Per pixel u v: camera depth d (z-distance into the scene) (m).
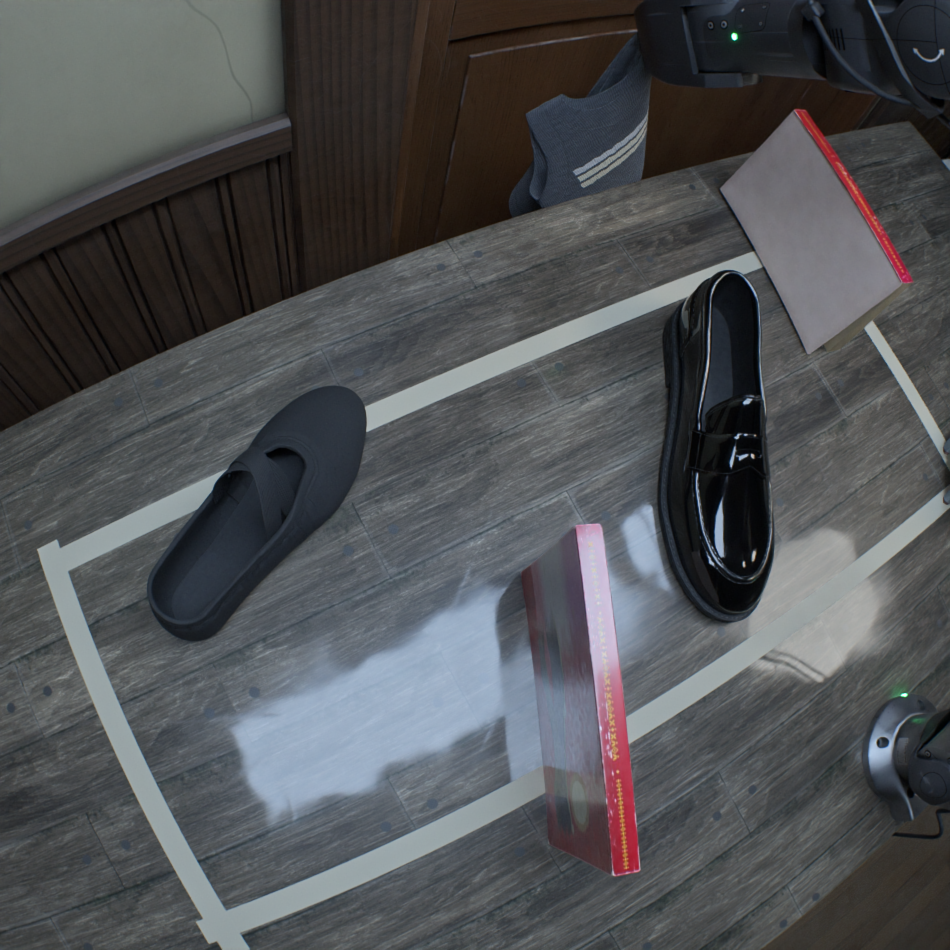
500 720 0.534
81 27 0.351
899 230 0.798
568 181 0.710
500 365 0.635
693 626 0.581
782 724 0.563
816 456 0.656
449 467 0.597
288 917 0.458
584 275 0.682
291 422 0.553
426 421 0.607
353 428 0.570
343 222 0.683
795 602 0.602
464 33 0.614
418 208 0.860
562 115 0.647
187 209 0.558
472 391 0.622
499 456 0.606
